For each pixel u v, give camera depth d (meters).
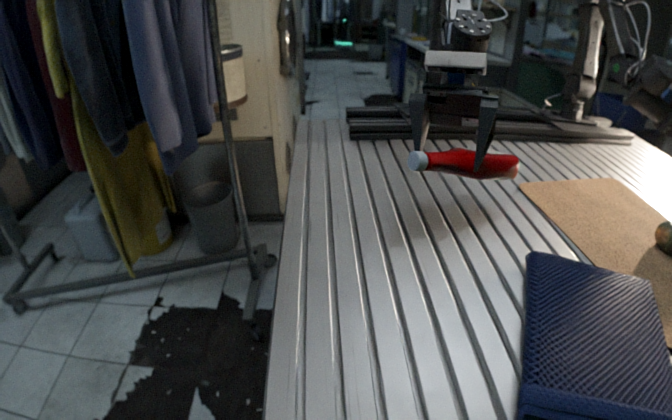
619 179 0.686
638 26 1.635
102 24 0.722
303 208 0.588
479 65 0.434
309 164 0.754
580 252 0.474
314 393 0.309
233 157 1.128
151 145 1.262
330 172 0.696
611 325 0.326
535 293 0.379
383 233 0.527
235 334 1.366
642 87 0.583
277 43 1.646
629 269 0.429
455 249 0.491
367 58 7.181
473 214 0.567
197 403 1.085
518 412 0.269
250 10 1.390
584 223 0.534
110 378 1.125
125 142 0.890
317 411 0.293
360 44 9.485
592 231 0.514
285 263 0.470
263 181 1.900
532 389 0.275
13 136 0.804
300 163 0.732
